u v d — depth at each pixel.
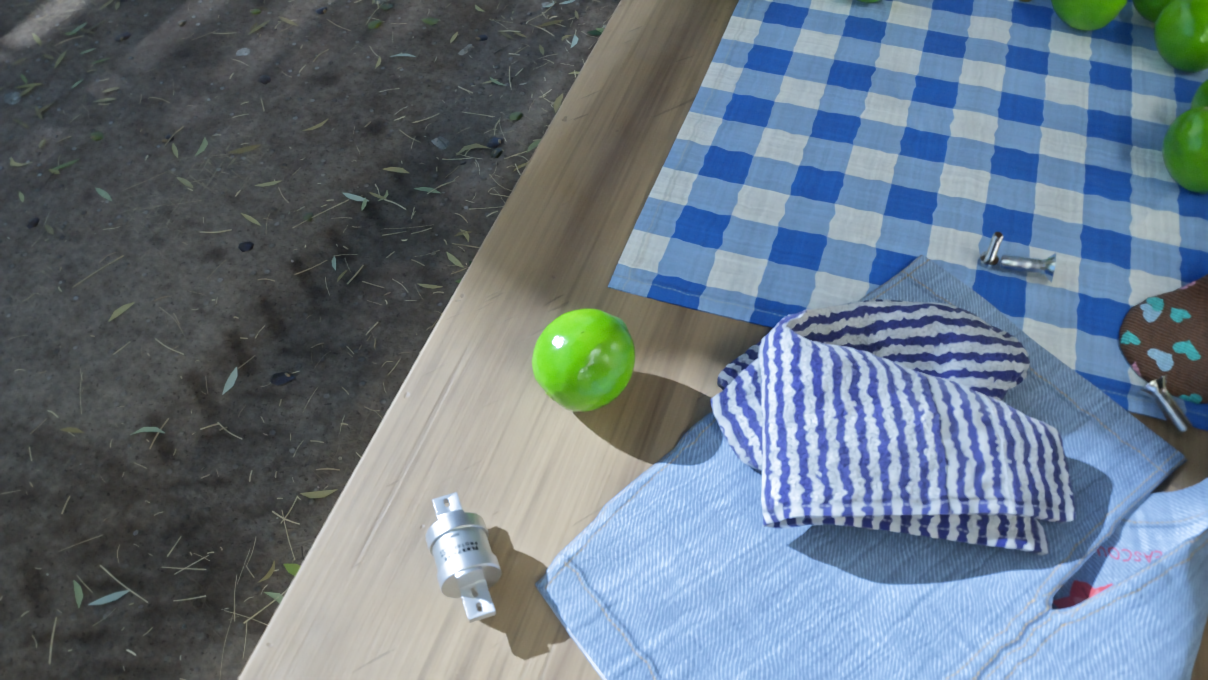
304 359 1.607
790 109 0.712
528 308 0.605
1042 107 0.709
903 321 0.543
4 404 1.562
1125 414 0.546
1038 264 0.602
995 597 0.475
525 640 0.478
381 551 0.508
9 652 1.312
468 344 0.589
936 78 0.730
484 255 0.632
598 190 0.666
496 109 1.978
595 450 0.543
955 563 0.490
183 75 2.067
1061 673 0.444
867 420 0.491
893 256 0.624
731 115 0.709
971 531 0.482
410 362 1.599
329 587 0.496
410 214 1.803
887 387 0.501
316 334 1.638
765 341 0.523
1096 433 0.539
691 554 0.500
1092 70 0.735
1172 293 0.598
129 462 1.492
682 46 0.762
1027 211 0.646
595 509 0.521
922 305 0.546
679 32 0.773
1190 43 0.700
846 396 0.496
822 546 0.501
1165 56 0.722
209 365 1.602
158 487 1.465
